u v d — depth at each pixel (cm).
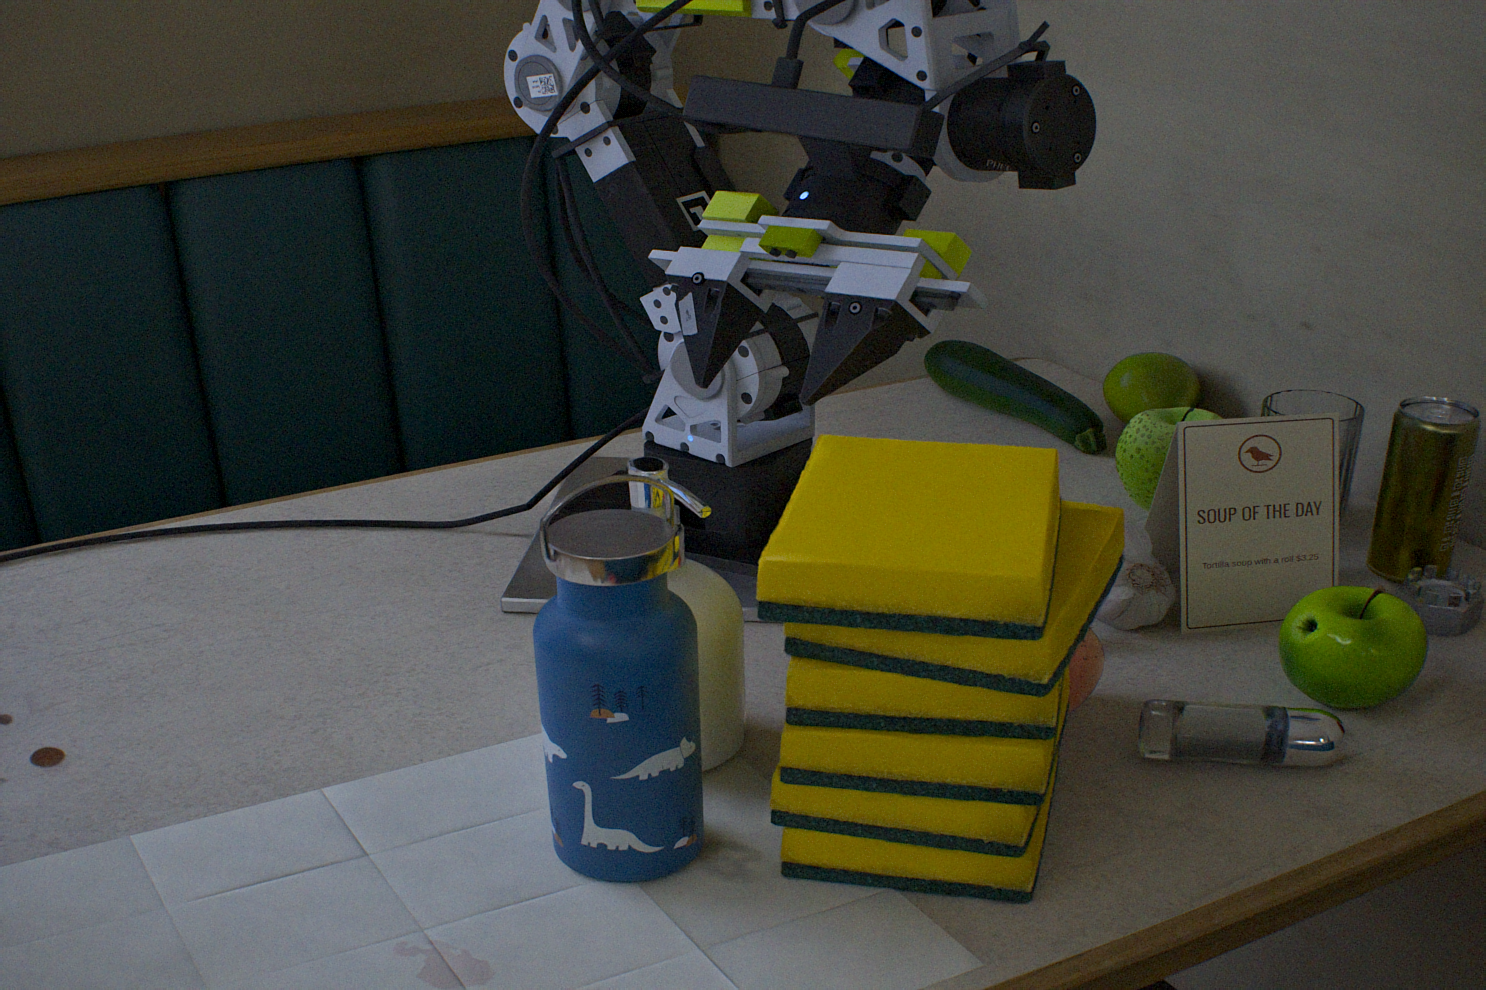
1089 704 96.8
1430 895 127.9
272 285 170.9
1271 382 128.9
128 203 161.5
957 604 71.2
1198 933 78.0
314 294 173.3
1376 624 91.9
